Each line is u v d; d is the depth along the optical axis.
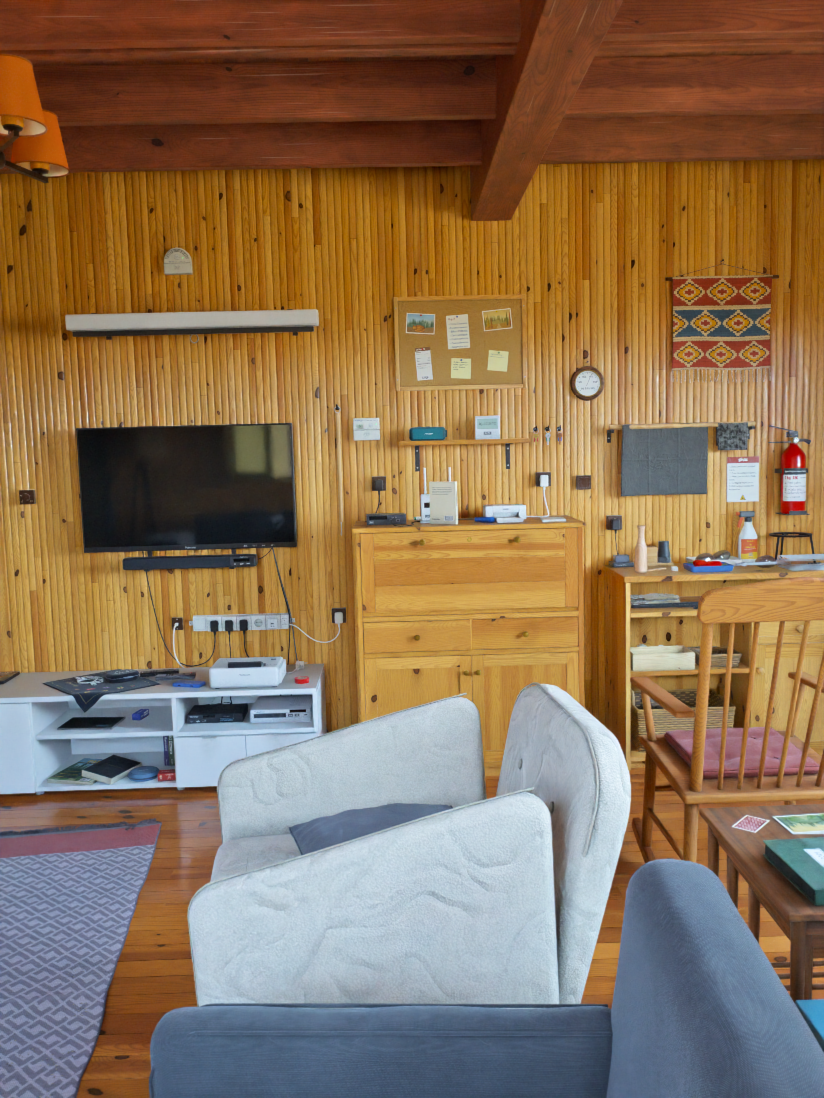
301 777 2.369
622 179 4.248
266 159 3.674
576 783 1.879
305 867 1.705
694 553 4.437
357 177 4.215
